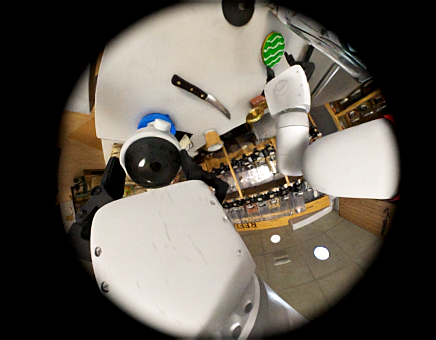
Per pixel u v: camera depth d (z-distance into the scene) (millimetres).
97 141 382
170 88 137
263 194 1292
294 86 83
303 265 471
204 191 68
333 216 773
